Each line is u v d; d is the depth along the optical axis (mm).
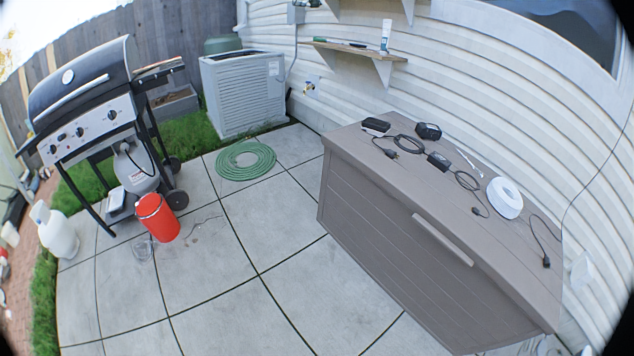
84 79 411
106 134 684
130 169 839
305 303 771
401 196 546
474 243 386
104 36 1279
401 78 989
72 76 359
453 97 782
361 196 729
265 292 802
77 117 447
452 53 682
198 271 839
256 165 1478
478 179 589
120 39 507
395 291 737
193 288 763
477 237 398
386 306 745
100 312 476
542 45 279
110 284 630
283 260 942
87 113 468
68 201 951
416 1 679
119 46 484
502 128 609
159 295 688
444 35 665
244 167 1447
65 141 416
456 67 697
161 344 498
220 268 871
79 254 673
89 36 1097
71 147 448
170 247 915
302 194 1299
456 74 718
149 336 506
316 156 1628
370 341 620
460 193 532
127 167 827
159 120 1940
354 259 938
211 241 986
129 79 574
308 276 878
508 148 614
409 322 667
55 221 522
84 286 535
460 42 617
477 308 380
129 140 928
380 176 593
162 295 695
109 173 1217
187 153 1561
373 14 922
